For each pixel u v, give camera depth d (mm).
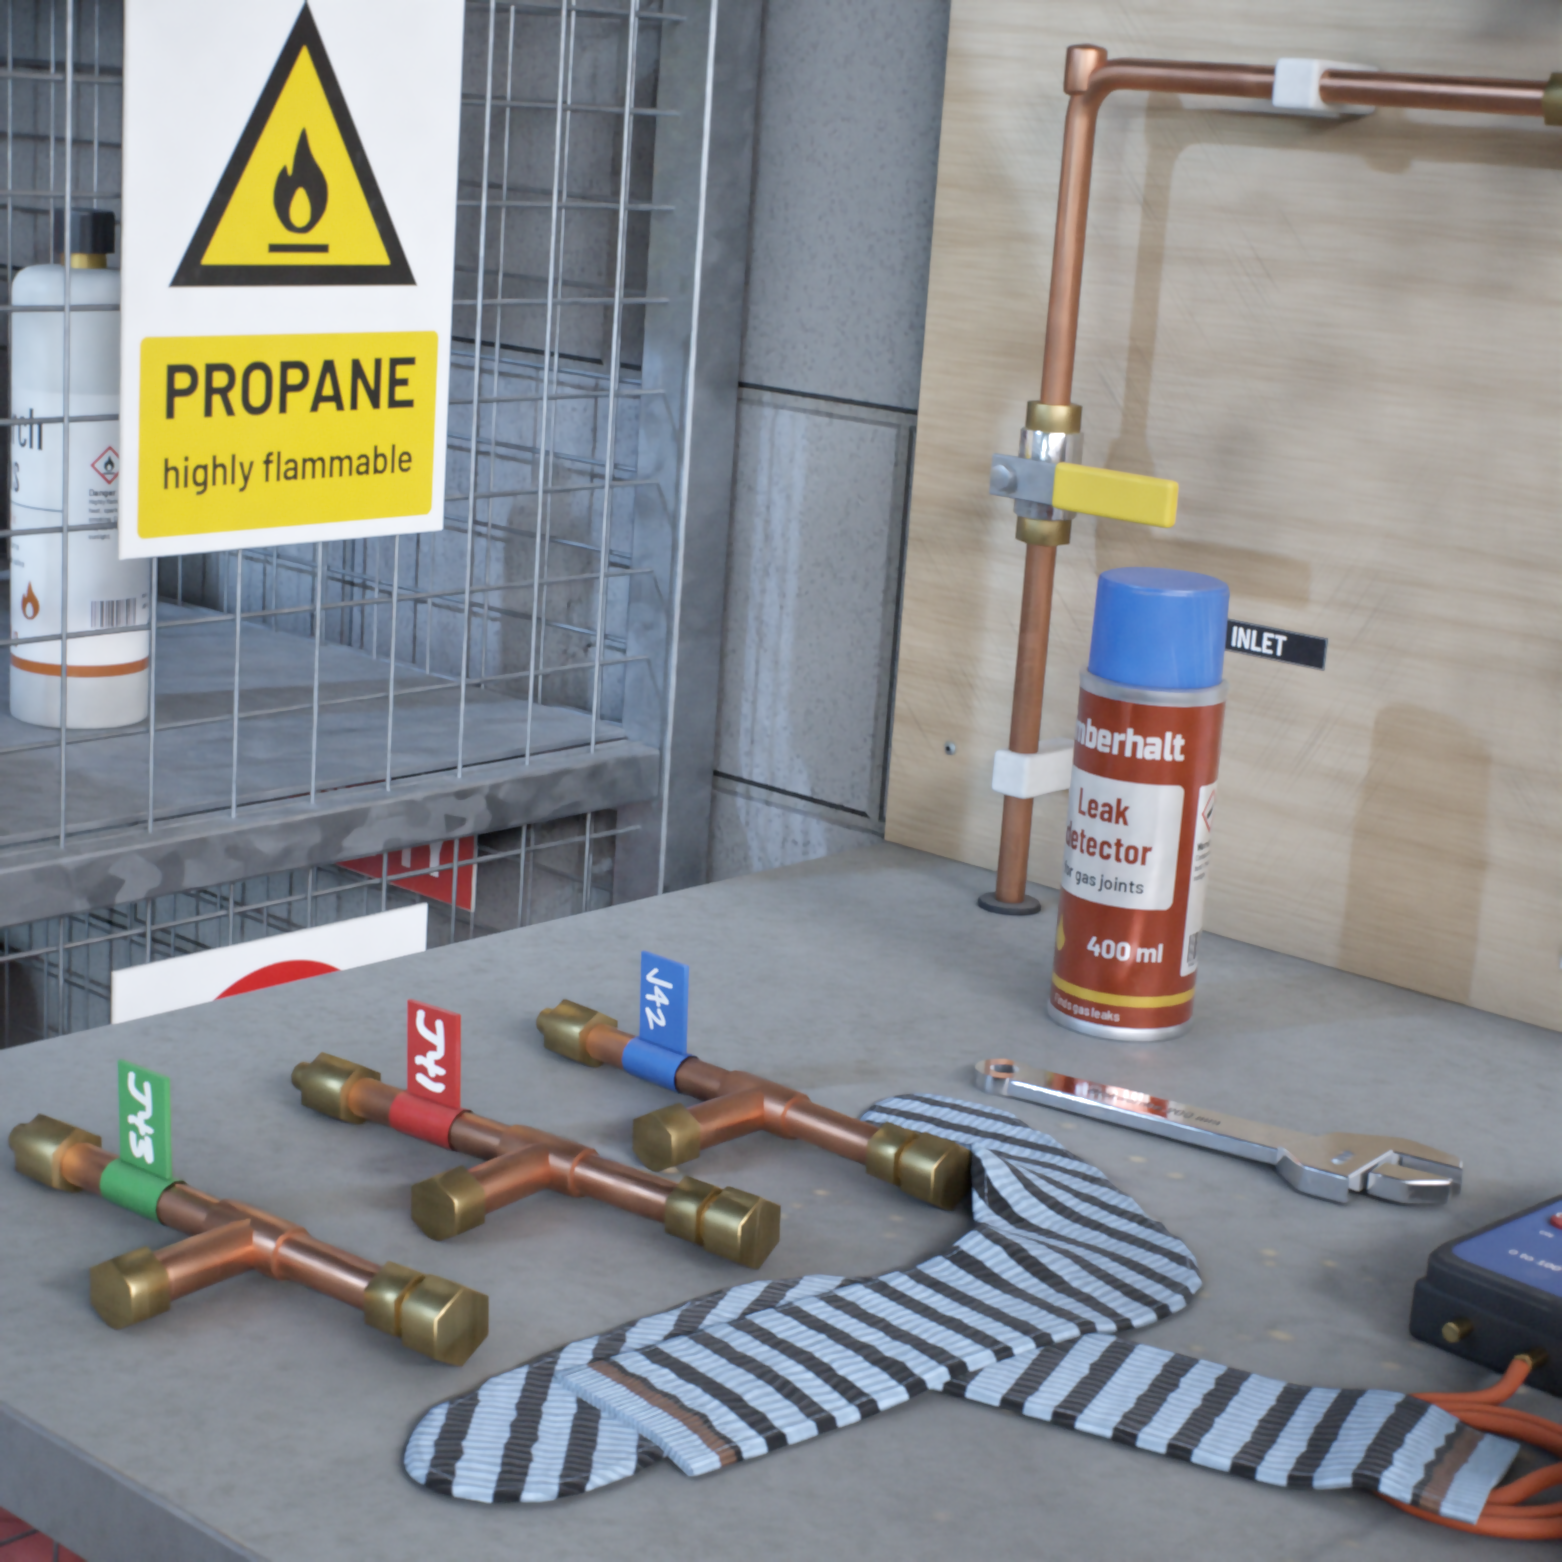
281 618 1900
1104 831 1227
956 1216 1035
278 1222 931
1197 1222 1045
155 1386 861
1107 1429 868
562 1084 1142
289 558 1846
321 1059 1087
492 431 1699
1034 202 1426
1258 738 1382
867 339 1537
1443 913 1328
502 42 1690
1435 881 1328
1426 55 1275
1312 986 1341
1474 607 1296
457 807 1504
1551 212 1246
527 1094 1128
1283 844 1381
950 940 1374
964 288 1462
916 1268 965
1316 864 1370
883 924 1393
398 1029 1193
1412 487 1309
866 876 1476
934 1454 853
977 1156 1034
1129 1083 1190
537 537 1525
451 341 1754
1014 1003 1285
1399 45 1283
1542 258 1252
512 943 1321
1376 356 1312
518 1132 1028
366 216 1386
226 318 1336
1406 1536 823
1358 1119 1166
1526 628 1281
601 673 1666
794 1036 1219
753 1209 964
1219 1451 857
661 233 1564
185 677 1689
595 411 1680
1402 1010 1314
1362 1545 816
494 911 1798
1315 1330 959
